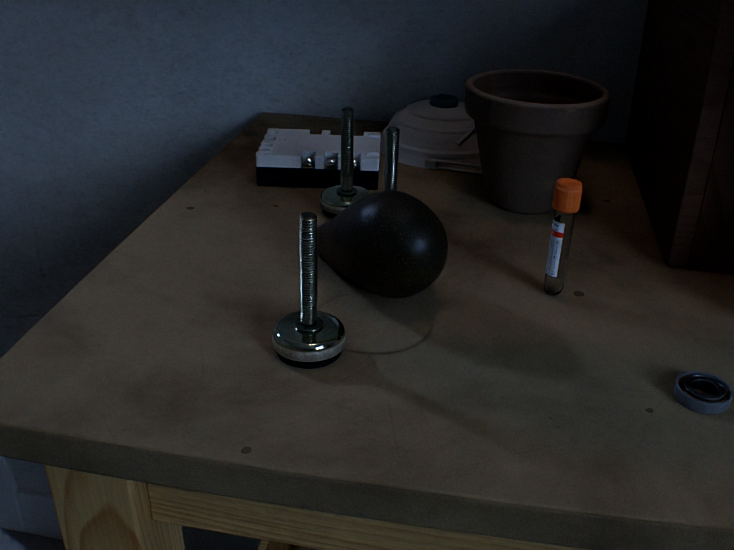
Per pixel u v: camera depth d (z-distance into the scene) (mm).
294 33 822
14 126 930
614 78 787
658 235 593
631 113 770
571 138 585
